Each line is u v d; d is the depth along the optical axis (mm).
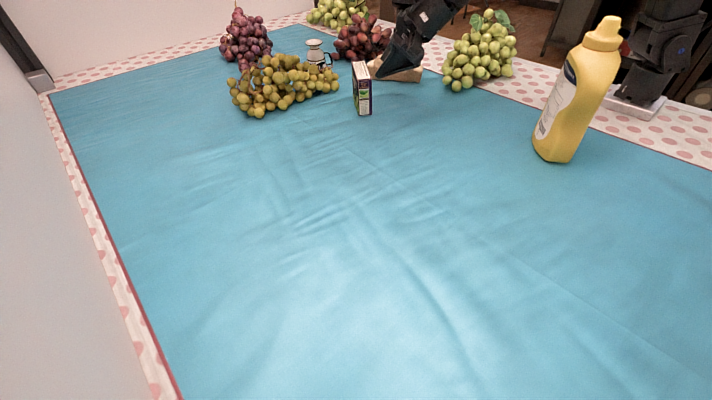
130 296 353
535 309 326
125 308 343
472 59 654
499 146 528
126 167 520
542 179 467
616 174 469
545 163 493
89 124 623
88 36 799
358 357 299
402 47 481
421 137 554
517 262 367
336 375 288
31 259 225
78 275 290
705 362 286
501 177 473
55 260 263
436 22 492
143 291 356
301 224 419
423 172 487
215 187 478
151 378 292
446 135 556
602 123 568
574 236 391
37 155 409
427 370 289
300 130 583
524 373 285
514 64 761
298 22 1056
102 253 397
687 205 421
